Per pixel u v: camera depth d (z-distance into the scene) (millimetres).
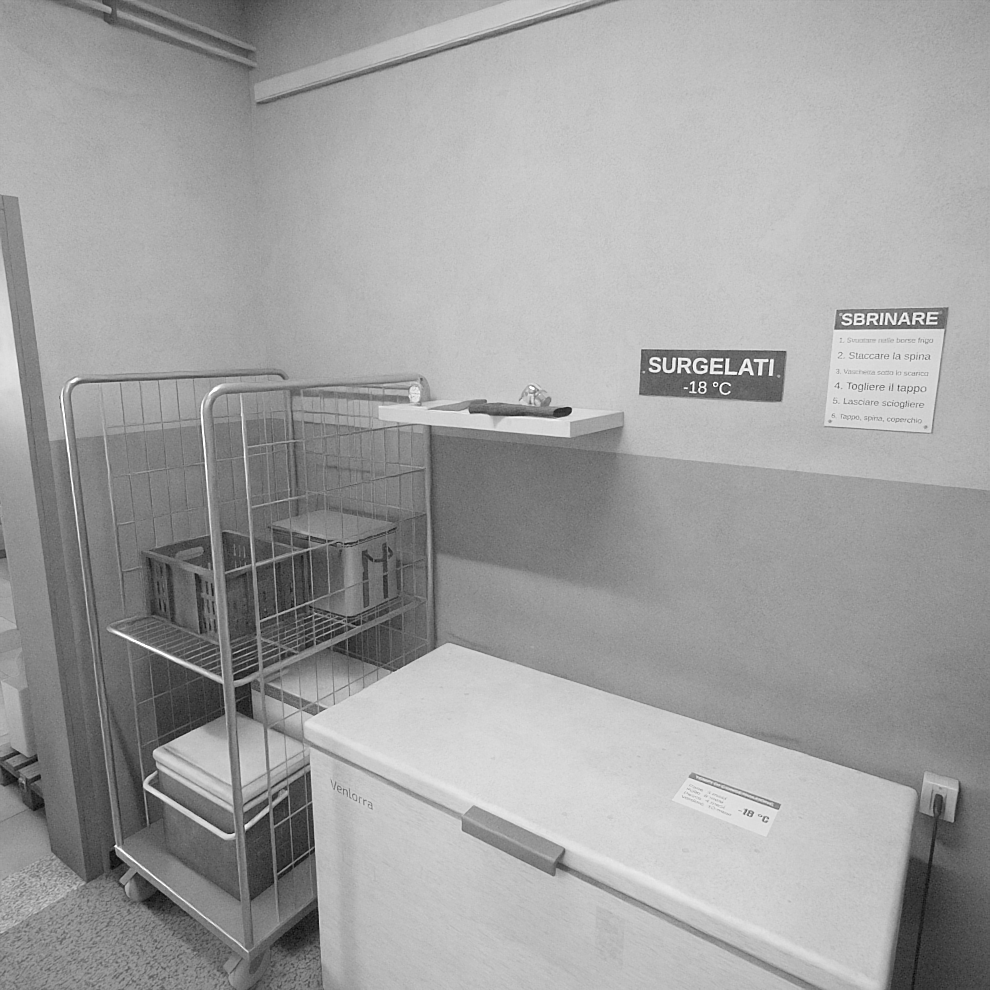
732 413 1718
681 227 1714
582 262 1880
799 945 1113
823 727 1717
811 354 1594
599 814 1418
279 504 2806
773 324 1630
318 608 2238
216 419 2558
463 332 2144
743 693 1820
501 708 1825
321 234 2422
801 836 1356
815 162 1526
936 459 1488
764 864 1283
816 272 1560
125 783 2438
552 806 1441
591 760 1600
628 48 1716
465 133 2023
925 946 1664
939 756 1579
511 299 2026
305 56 2329
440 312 2182
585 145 1820
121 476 2134
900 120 1426
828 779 1533
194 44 2281
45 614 2189
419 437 2318
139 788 2484
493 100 1953
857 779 1533
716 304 1696
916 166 1423
